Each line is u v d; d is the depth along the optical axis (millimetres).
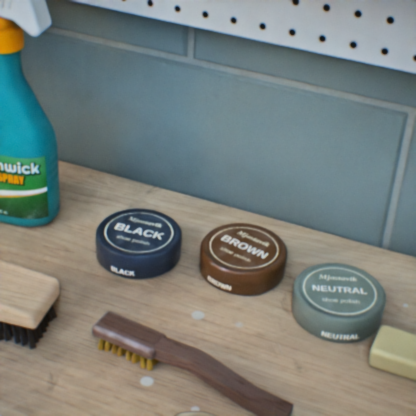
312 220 817
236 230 763
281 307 717
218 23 724
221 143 813
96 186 854
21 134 740
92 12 796
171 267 747
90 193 843
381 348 655
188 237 792
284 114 772
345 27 683
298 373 654
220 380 618
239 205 840
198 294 725
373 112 738
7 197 773
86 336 675
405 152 749
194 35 771
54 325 684
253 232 762
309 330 689
